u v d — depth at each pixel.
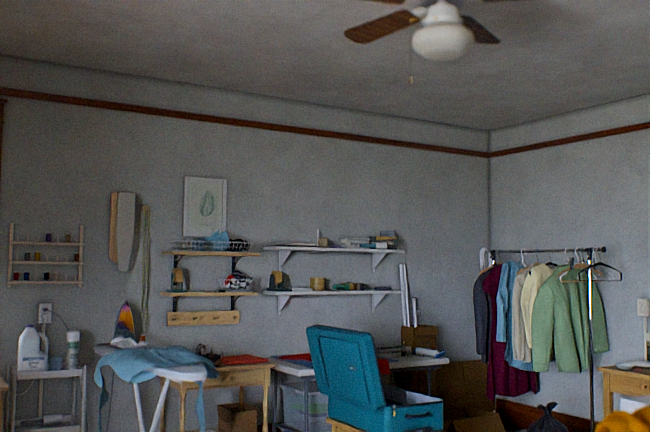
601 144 4.964
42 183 4.017
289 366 4.239
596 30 3.432
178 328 4.400
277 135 4.861
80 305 4.090
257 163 4.765
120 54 3.912
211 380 4.023
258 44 3.708
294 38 3.604
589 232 5.017
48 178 4.036
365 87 4.568
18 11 3.263
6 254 3.894
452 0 2.529
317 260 4.977
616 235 4.821
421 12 2.647
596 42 3.613
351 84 4.497
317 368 3.979
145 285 4.303
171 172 4.435
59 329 4.021
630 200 4.738
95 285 4.143
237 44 3.712
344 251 4.980
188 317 4.390
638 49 3.720
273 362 4.412
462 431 4.667
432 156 5.611
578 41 3.601
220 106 4.643
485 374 5.711
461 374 5.562
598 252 4.942
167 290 4.289
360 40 2.953
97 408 4.108
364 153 5.252
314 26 3.421
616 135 4.859
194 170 4.518
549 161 5.372
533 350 4.566
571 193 5.174
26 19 3.368
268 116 4.832
